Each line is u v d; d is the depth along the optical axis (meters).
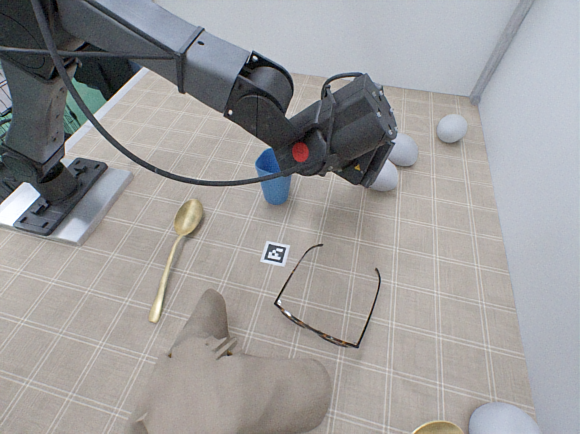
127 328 0.475
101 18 0.278
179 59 0.283
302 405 0.285
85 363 0.445
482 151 0.716
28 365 0.444
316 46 0.844
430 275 0.529
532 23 0.630
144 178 0.663
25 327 0.475
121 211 0.610
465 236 0.577
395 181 0.604
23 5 0.276
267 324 0.479
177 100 0.834
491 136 0.707
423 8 0.716
